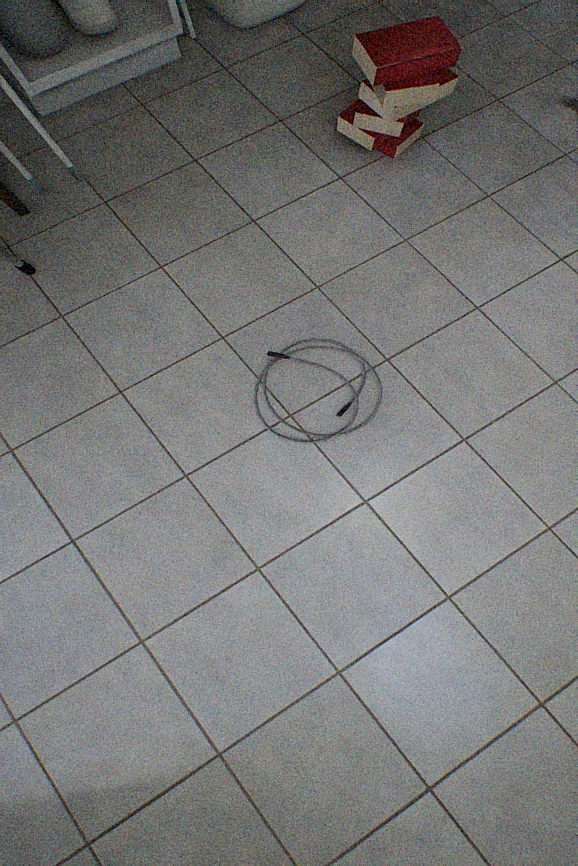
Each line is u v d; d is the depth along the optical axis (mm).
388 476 534
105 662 479
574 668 480
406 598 498
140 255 613
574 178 653
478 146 668
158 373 567
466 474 535
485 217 634
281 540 513
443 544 513
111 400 558
